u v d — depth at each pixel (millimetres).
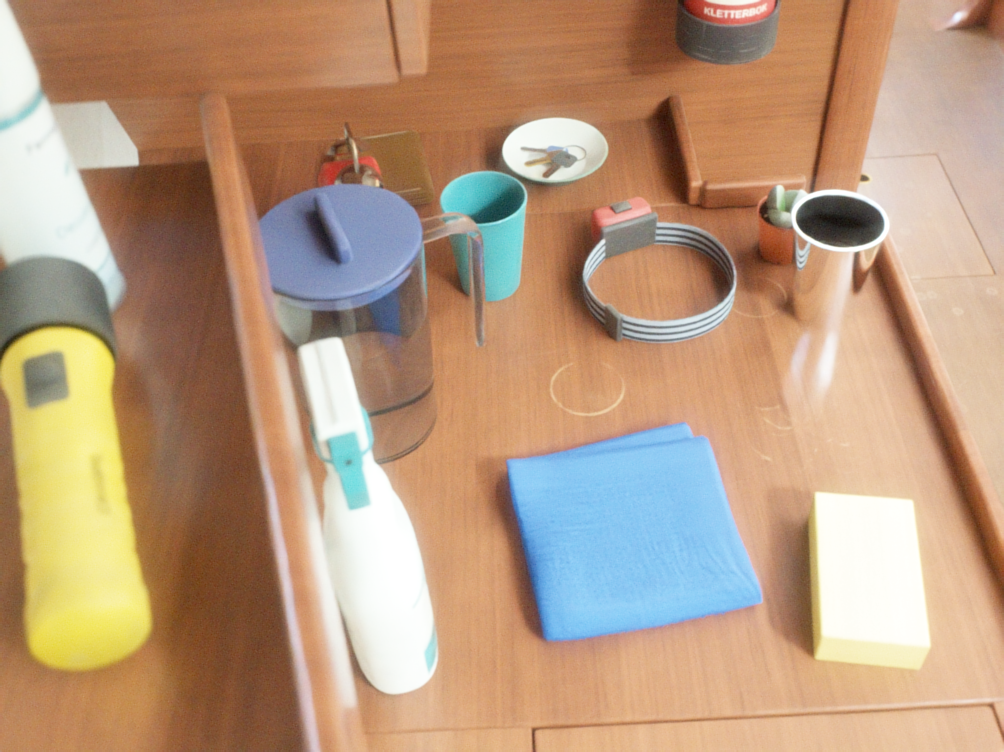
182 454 475
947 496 830
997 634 750
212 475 467
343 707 348
